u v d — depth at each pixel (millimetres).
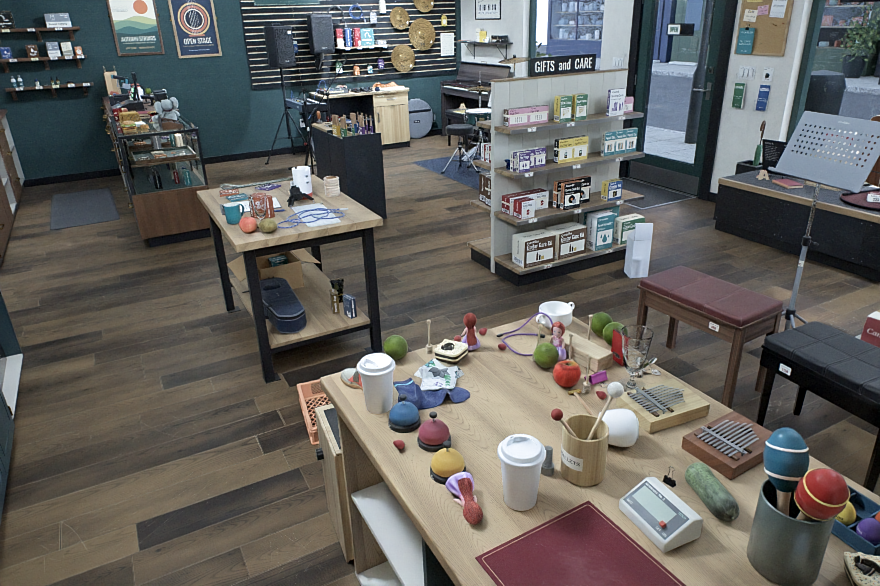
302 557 2243
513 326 2013
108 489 2599
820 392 2478
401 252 5060
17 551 2308
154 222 5272
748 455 1357
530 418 1559
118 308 4233
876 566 1063
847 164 2984
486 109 7701
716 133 5862
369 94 8421
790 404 3005
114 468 2720
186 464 2730
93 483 2635
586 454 1294
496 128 4157
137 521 2428
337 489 2069
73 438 2925
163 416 3066
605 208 4688
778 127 5339
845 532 1168
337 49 8615
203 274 4751
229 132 8338
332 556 2243
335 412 2224
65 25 6983
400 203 6357
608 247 4643
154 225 5280
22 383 3386
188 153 5441
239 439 2881
